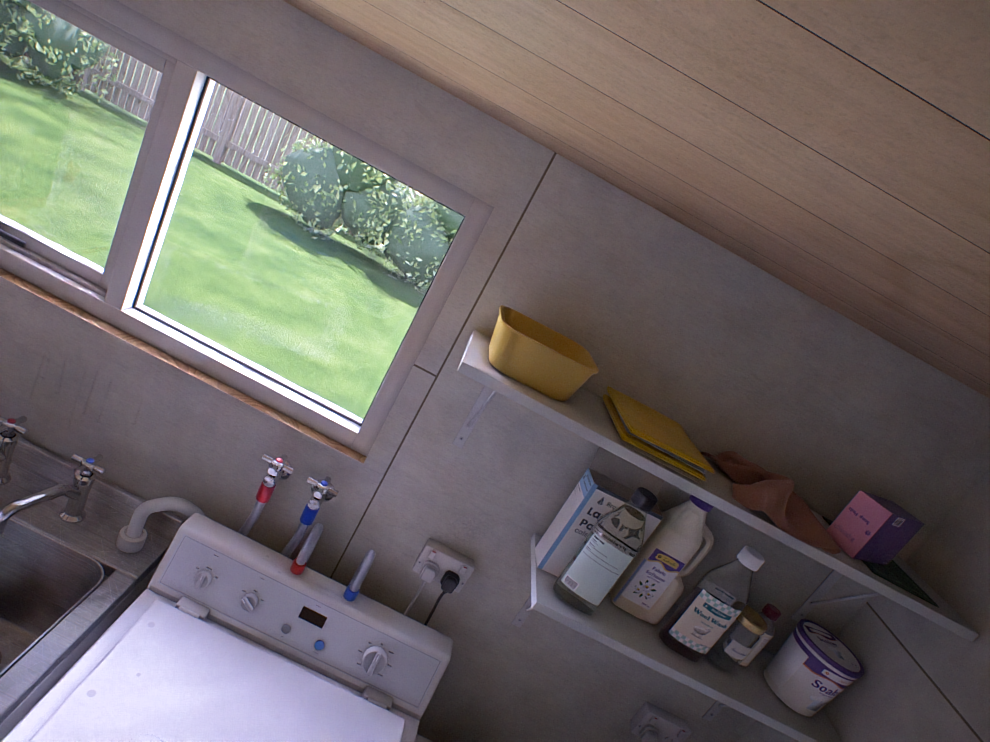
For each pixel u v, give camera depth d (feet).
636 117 2.131
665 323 3.508
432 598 4.256
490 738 4.616
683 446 3.170
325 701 3.548
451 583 3.982
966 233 1.659
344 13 2.790
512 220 3.406
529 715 4.510
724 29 1.331
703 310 3.466
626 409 3.272
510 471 3.892
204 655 3.426
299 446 3.974
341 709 3.553
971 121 1.190
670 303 3.470
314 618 3.789
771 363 3.525
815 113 1.471
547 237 3.418
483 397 3.737
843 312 3.327
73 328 3.857
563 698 4.431
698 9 1.310
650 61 1.663
